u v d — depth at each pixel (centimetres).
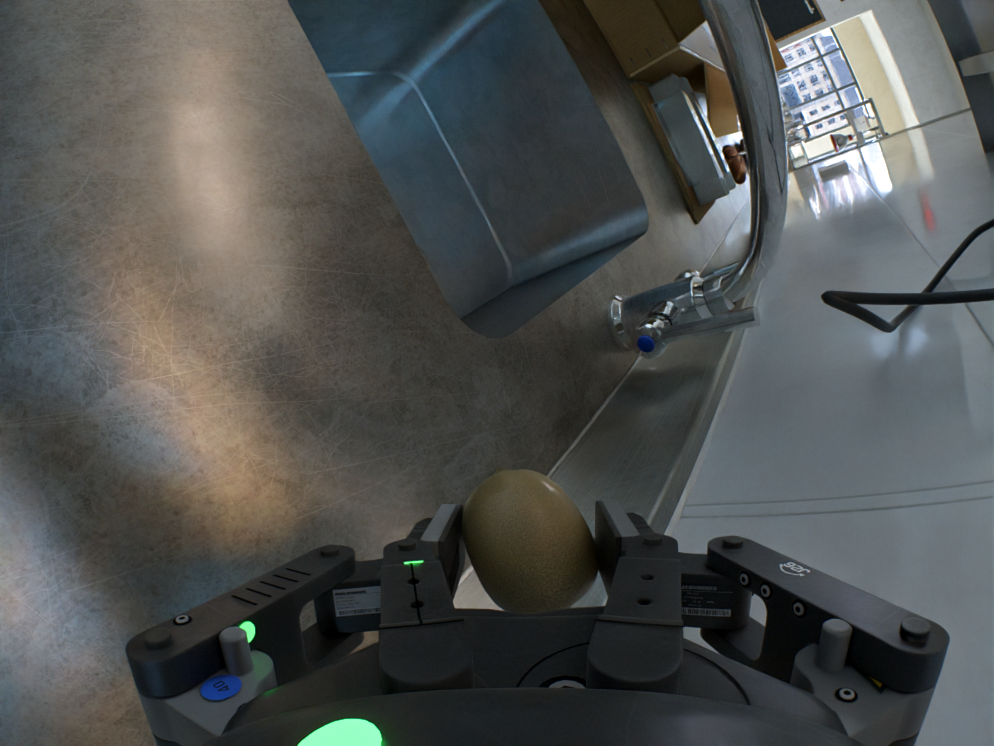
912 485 16.3
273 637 7.9
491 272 70.4
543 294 45.2
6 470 12.5
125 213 17.0
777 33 394.5
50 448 13.9
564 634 6.9
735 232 79.5
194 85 19.7
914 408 20.1
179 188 18.8
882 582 13.6
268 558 19.1
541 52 52.9
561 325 37.1
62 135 15.0
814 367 30.0
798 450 23.6
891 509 16.1
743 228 79.3
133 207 17.3
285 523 20.0
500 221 70.6
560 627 7.2
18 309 13.6
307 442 21.5
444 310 28.9
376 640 21.7
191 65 19.6
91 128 16.0
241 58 21.7
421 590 7.6
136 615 14.8
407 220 60.9
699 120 71.0
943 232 35.6
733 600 8.9
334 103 25.7
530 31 52.1
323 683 5.7
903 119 573.6
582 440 35.3
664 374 38.6
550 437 33.7
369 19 47.5
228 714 5.6
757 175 22.1
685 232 64.2
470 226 69.1
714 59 80.8
